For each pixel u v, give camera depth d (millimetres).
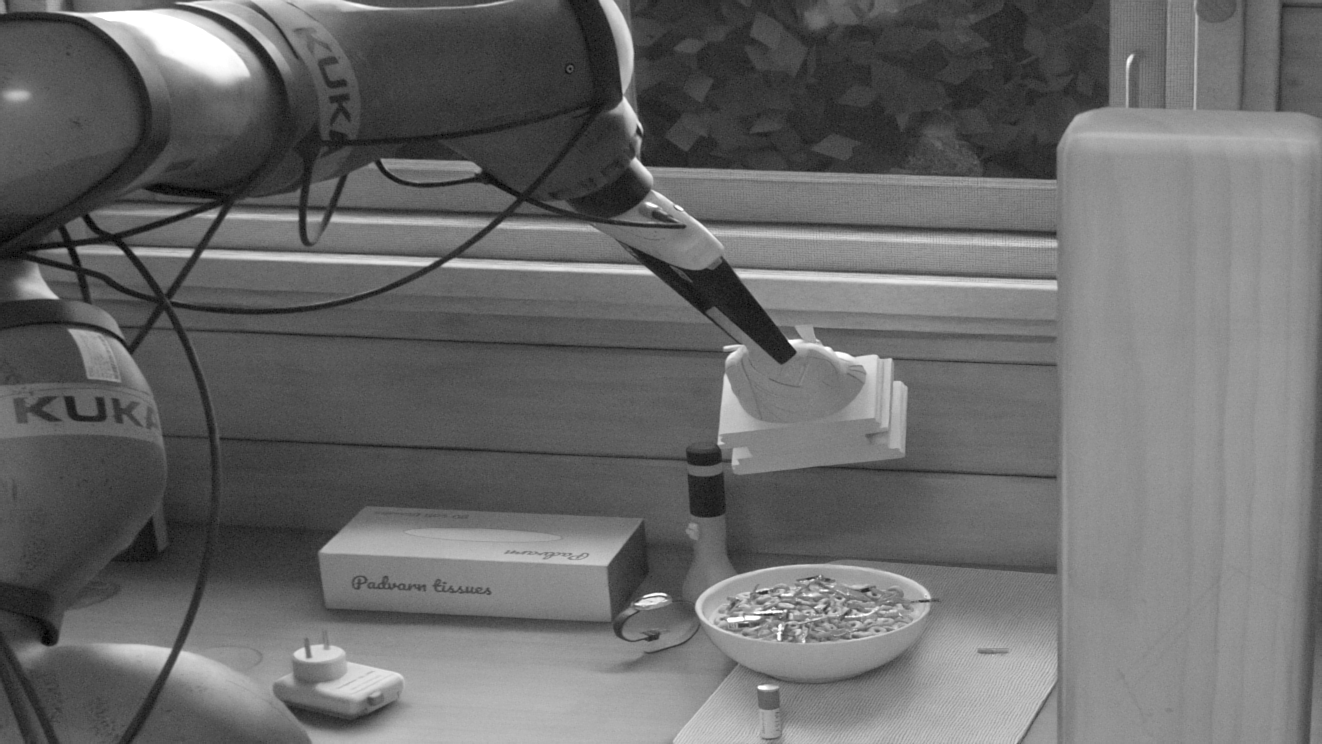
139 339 1723
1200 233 684
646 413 2550
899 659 2364
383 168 2007
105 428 1591
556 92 1906
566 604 2445
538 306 2490
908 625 2288
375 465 2618
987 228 2383
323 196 2538
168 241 2506
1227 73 2280
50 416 1575
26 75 1580
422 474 2615
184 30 1685
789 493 2566
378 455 2612
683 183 2406
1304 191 677
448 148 2424
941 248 2437
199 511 2670
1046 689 2309
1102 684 746
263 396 2602
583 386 2547
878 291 2414
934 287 2405
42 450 1568
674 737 2245
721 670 2358
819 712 2274
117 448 1593
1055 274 2432
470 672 2359
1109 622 738
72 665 1556
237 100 1698
